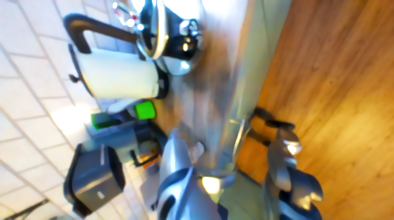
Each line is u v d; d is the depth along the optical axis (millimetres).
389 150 474
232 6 126
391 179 489
